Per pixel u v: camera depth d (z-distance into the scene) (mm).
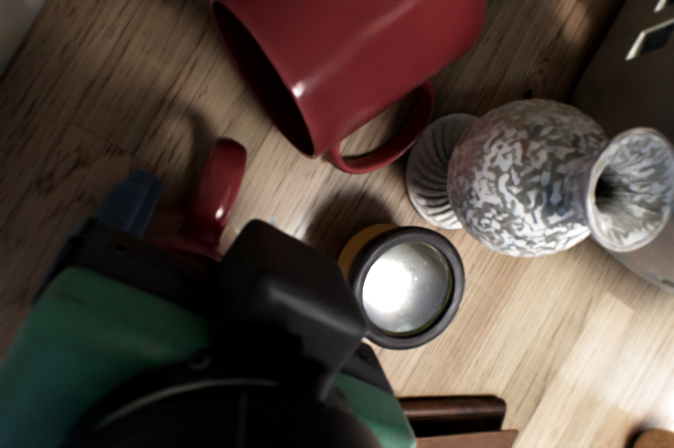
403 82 186
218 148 163
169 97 217
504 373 326
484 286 304
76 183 212
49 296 62
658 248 239
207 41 218
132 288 74
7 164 201
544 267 318
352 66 165
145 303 72
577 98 285
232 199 156
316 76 160
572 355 345
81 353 61
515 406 336
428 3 169
